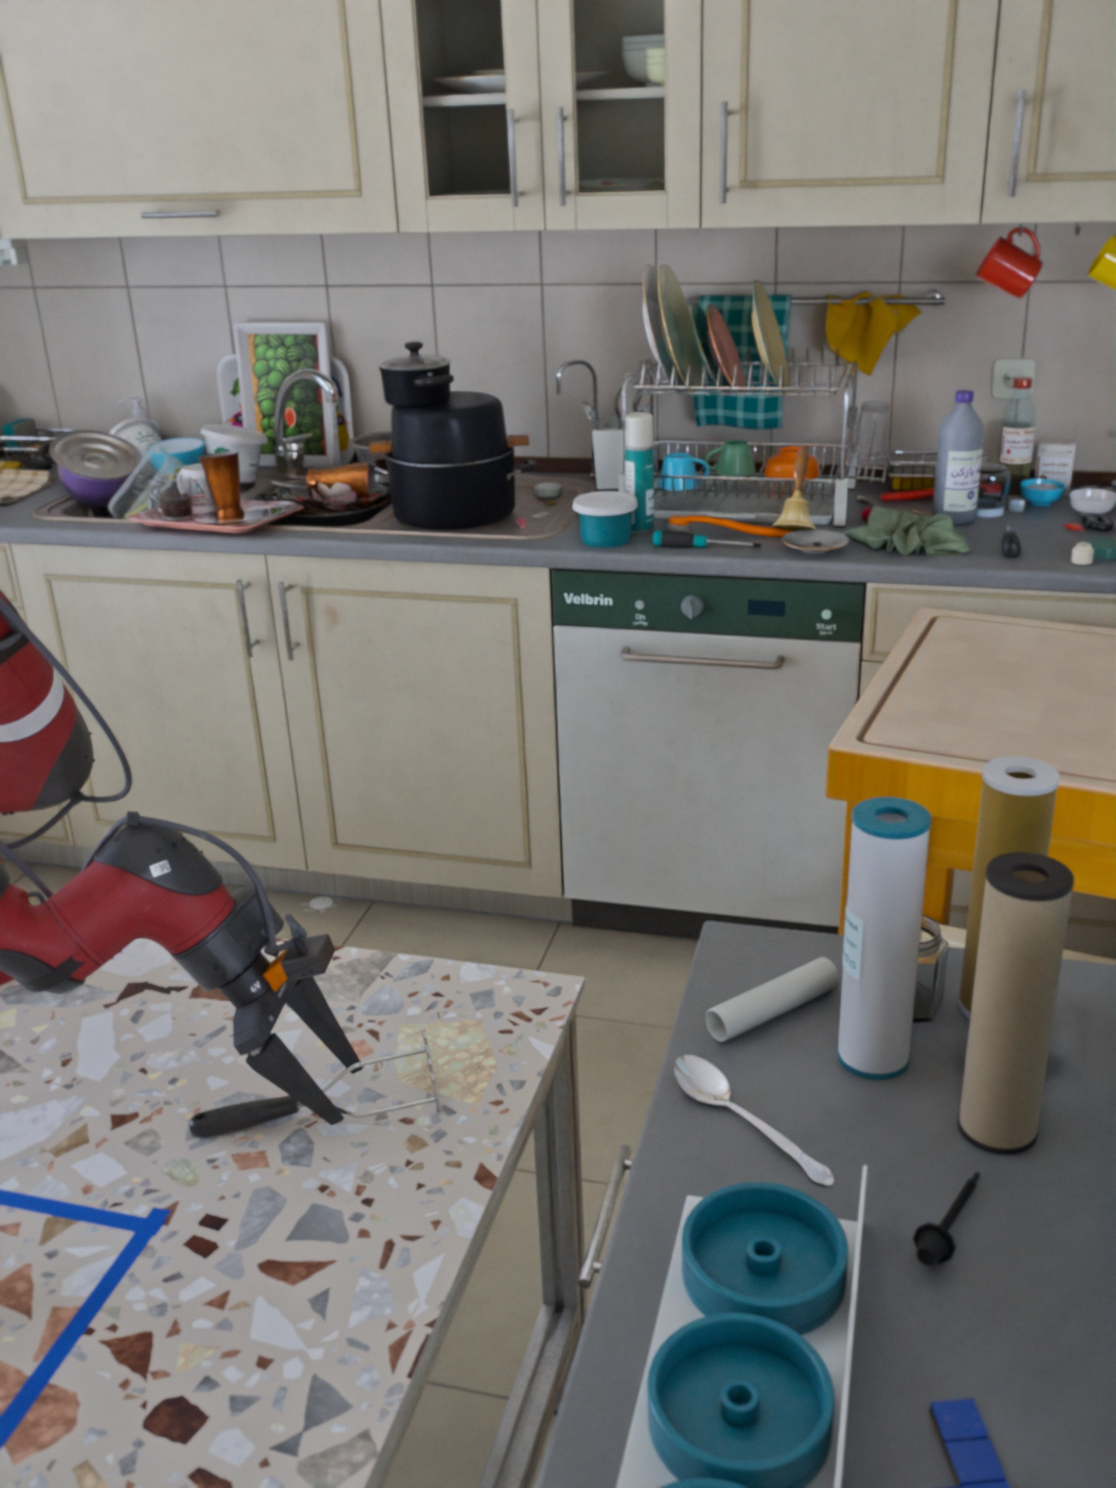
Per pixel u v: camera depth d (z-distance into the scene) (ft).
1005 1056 3.551
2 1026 5.353
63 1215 4.426
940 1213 3.503
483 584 8.926
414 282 10.129
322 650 9.445
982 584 8.042
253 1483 3.543
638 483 8.776
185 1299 4.097
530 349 10.123
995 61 7.726
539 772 9.421
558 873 9.735
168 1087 4.984
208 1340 3.958
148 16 8.733
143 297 10.719
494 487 9.143
